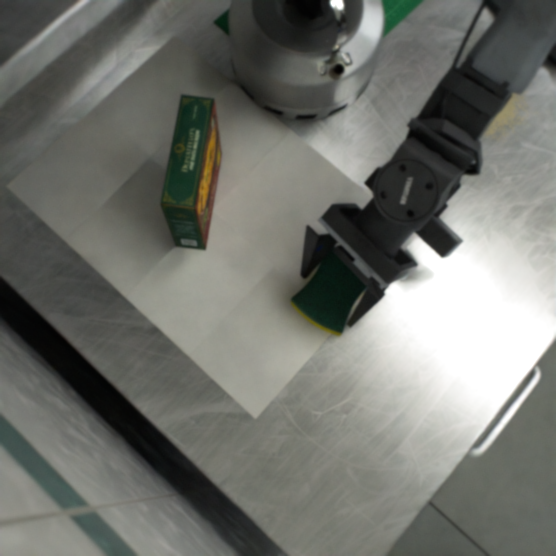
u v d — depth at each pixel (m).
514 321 0.781
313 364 0.764
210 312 0.780
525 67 0.570
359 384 0.758
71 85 0.828
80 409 0.721
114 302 0.783
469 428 0.745
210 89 0.867
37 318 1.259
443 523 1.525
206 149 0.701
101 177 0.829
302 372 0.761
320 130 0.852
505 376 0.762
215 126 0.747
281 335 0.773
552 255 0.806
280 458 0.733
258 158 0.839
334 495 0.723
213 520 0.849
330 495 0.723
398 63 0.882
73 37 0.396
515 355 0.769
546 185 0.833
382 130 0.853
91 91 0.866
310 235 0.705
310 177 0.832
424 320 0.781
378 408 0.750
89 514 0.376
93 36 0.798
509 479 1.554
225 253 0.802
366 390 0.756
